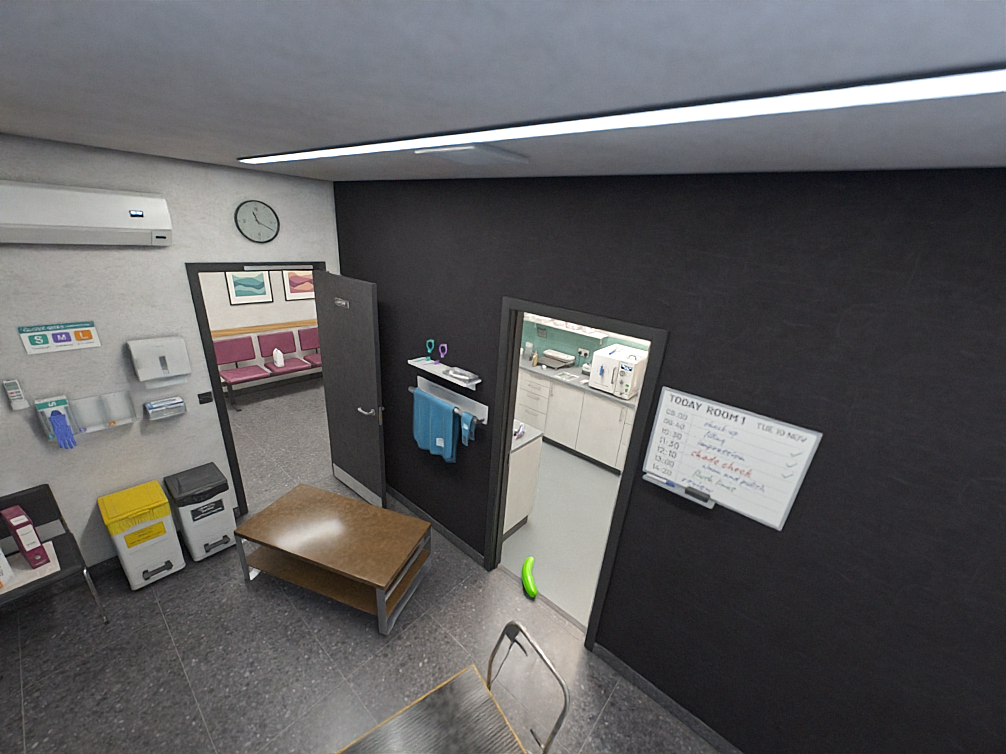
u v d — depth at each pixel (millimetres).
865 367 1345
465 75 727
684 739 2124
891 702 1531
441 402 2787
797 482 1549
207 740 1969
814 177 1315
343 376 3389
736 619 1859
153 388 2706
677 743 2105
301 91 901
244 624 2532
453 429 2761
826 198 1308
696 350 1688
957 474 1263
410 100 903
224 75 833
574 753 2031
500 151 1372
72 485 2537
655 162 1390
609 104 823
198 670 2262
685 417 1779
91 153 2187
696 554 1912
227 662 2314
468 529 3122
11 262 2090
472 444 2833
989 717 1353
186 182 2522
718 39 529
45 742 1916
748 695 1911
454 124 1087
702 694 2079
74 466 2517
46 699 2079
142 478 2810
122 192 2225
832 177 1286
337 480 3981
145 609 2576
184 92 985
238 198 2752
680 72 641
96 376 2471
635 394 4259
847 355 1369
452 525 3259
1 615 2457
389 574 2446
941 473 1286
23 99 1199
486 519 2938
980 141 871
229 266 2819
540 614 2755
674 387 1787
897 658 1484
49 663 2239
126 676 2207
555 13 498
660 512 1984
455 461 2917
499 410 2548
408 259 2803
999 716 1336
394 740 1511
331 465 4212
